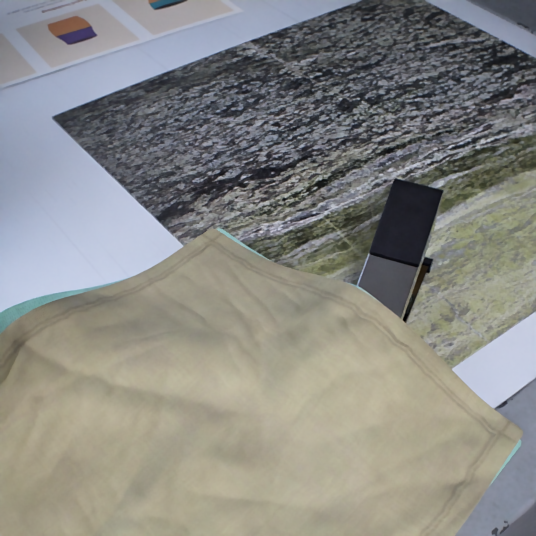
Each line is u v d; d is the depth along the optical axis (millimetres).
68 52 612
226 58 598
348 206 481
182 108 553
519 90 569
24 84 583
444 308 425
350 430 363
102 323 399
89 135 533
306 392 373
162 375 385
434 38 619
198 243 456
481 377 397
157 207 481
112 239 466
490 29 636
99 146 524
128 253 458
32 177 507
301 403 372
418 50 606
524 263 448
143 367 385
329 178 499
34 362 371
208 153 517
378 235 392
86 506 349
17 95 573
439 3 666
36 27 641
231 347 393
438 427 367
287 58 598
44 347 376
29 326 374
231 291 430
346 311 381
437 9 653
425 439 364
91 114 550
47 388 373
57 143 532
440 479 354
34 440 367
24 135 539
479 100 559
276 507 348
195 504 349
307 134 531
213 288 433
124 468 361
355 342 373
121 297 421
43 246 463
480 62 595
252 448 368
